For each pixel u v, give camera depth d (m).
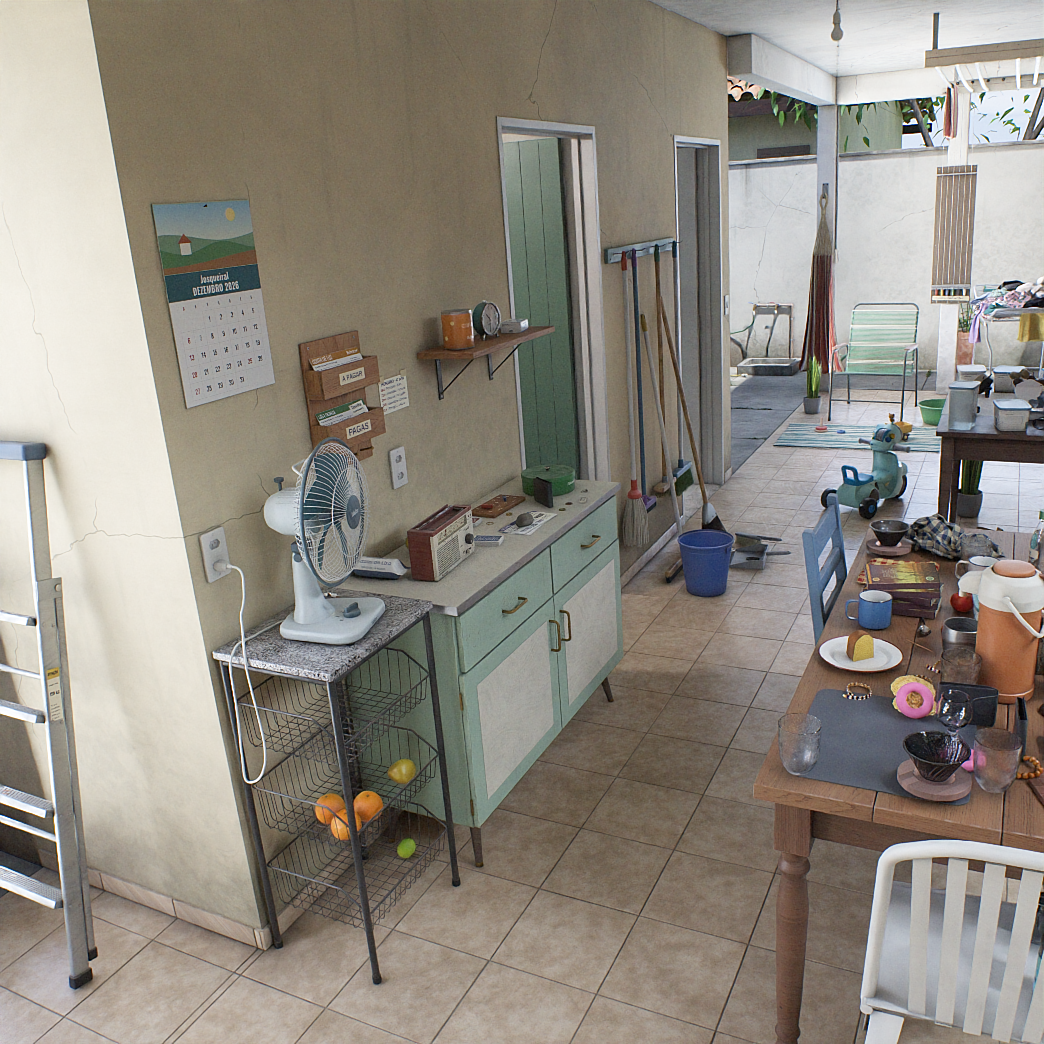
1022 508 5.437
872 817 1.709
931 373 9.398
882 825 1.778
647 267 4.708
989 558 2.558
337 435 2.530
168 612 2.269
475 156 3.165
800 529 5.369
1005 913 1.881
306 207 2.441
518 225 4.206
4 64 1.963
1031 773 1.727
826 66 7.294
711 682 3.764
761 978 2.317
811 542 2.693
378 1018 2.284
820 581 2.744
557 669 3.096
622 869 2.745
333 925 2.603
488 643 2.655
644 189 4.587
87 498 2.273
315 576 2.156
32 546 2.265
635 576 4.877
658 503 5.146
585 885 2.691
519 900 2.651
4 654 2.652
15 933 2.641
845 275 9.678
